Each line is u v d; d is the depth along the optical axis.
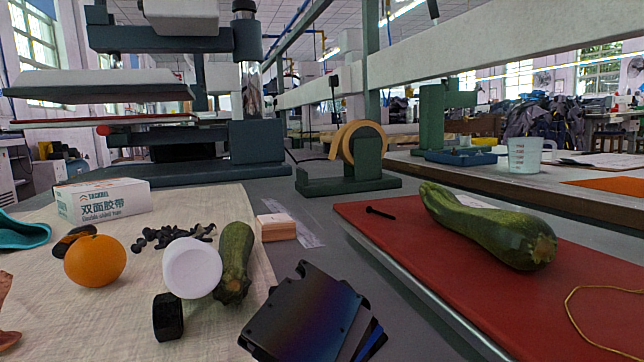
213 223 0.518
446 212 0.341
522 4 0.548
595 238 0.423
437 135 1.301
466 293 0.226
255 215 0.606
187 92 0.919
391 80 0.969
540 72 16.196
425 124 1.295
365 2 1.089
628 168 0.845
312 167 1.167
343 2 10.191
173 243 0.309
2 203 3.239
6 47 4.769
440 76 0.808
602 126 10.990
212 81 2.512
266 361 0.198
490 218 0.268
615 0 0.424
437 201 0.356
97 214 0.601
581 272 0.246
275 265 0.392
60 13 6.674
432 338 0.252
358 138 0.737
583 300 0.211
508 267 0.259
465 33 0.675
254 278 0.360
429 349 0.240
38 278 0.388
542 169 0.909
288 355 0.204
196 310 0.304
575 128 5.315
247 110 1.095
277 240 0.470
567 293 0.219
